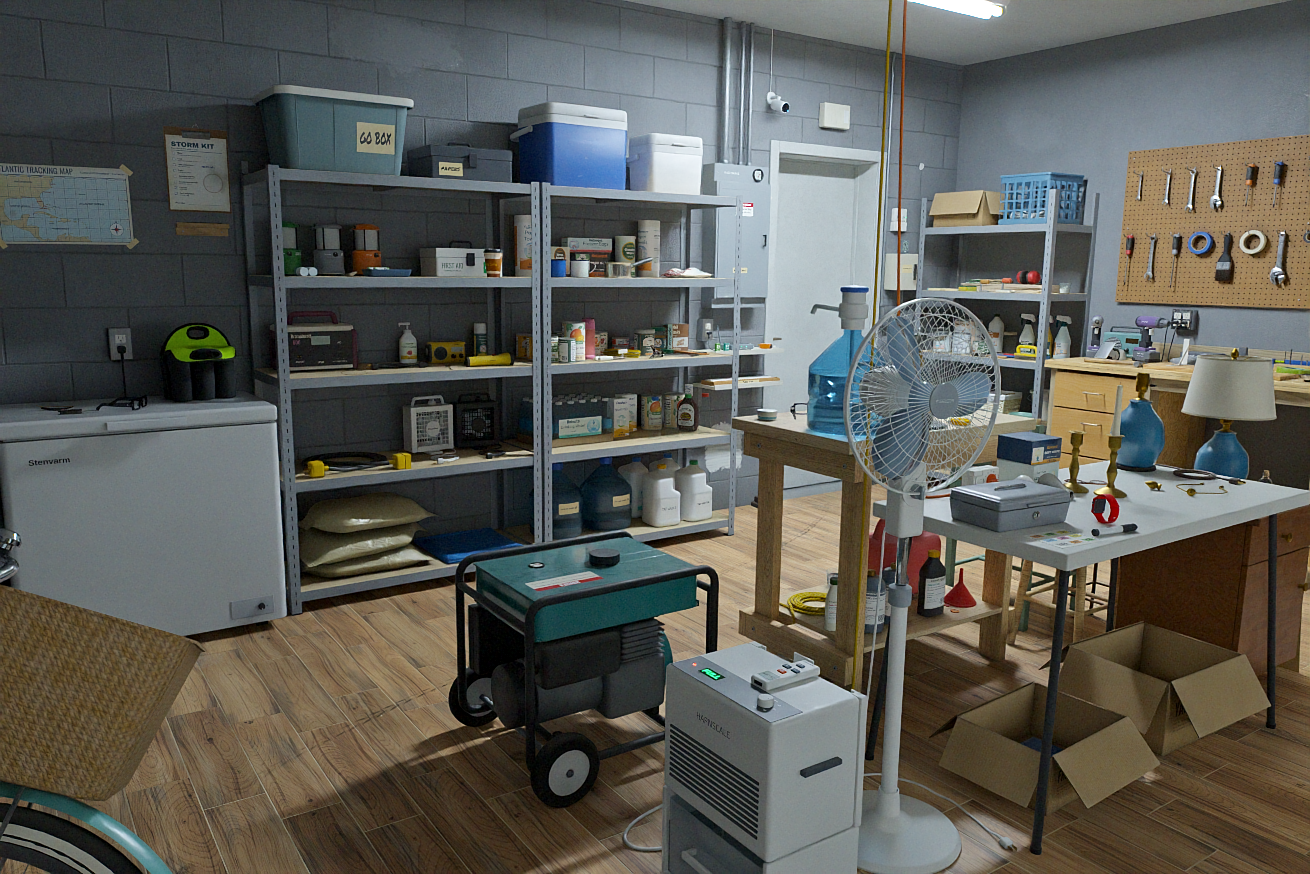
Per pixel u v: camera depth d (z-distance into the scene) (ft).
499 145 14.708
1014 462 9.627
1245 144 15.749
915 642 11.809
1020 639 11.943
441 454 14.162
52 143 11.557
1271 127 15.490
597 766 8.211
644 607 8.627
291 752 8.981
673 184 15.195
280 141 12.033
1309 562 13.789
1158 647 10.386
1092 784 7.959
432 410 14.143
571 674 8.273
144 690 4.328
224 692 10.222
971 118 20.105
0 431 10.072
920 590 10.802
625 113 14.459
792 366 19.475
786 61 17.539
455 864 7.327
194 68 12.276
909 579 11.422
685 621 12.426
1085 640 9.997
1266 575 10.152
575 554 9.301
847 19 16.550
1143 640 10.525
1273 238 15.527
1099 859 7.478
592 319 14.898
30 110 11.390
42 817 4.478
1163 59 16.791
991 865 7.389
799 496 19.309
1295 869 7.380
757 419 10.682
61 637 4.239
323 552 12.806
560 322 15.737
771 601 10.855
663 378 17.045
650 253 15.916
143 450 10.861
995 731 9.097
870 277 19.577
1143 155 17.135
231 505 11.474
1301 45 15.045
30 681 4.178
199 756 8.890
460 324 14.779
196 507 11.260
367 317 13.968
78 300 11.941
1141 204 17.239
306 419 13.697
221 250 12.761
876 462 6.858
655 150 14.923
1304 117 15.096
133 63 11.899
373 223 13.819
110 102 11.825
